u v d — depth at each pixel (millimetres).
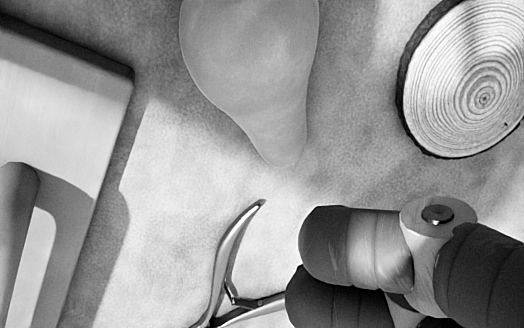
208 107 293
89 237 332
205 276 368
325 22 275
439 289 88
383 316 107
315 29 221
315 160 326
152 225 335
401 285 95
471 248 85
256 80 210
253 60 206
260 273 375
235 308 392
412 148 332
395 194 352
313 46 222
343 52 287
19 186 268
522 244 83
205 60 211
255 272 374
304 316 113
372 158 332
